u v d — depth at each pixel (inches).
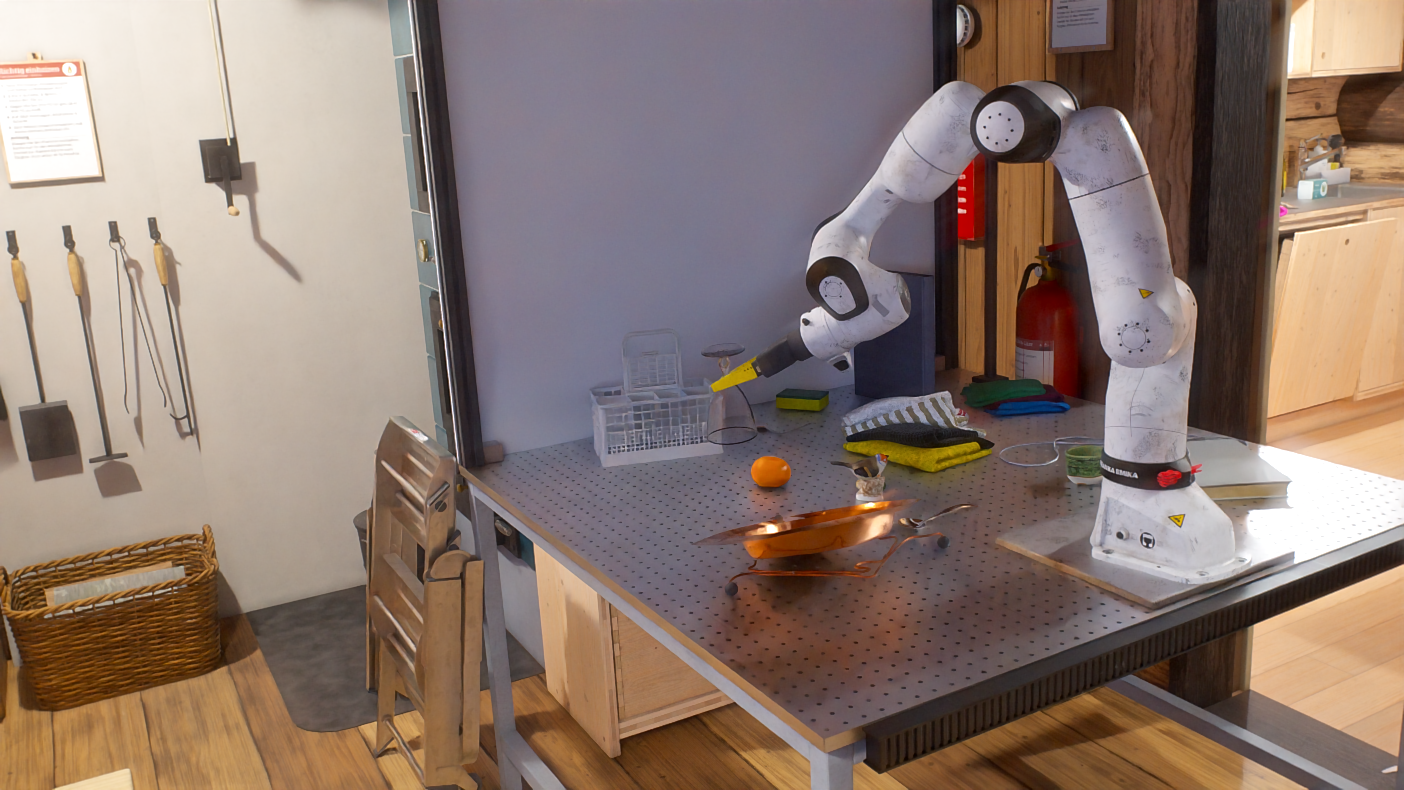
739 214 100.95
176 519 138.51
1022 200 117.54
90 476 133.21
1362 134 211.41
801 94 101.77
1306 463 82.05
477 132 88.56
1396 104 204.00
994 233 104.86
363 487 148.50
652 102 95.09
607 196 94.68
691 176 98.04
